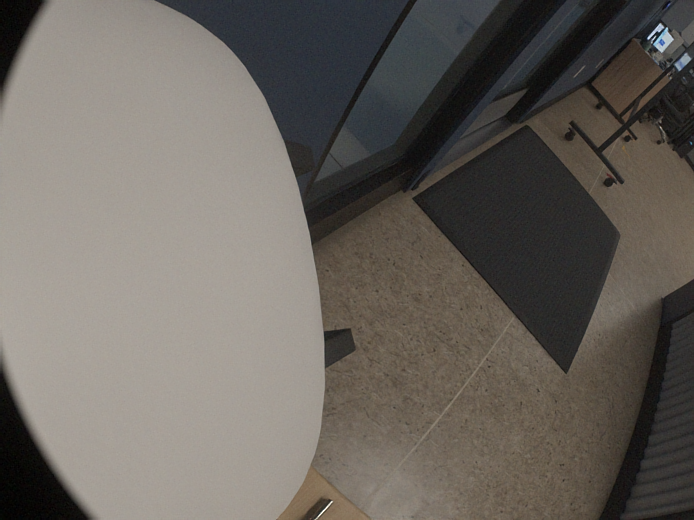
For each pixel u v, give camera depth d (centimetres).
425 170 138.1
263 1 26.5
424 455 95.6
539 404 123.3
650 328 186.7
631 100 339.8
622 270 199.4
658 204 296.5
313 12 32.4
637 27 277.9
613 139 228.1
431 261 133.9
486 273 142.6
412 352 112.0
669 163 410.3
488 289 140.0
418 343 114.6
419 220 141.1
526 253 160.2
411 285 124.6
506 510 95.1
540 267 160.1
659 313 200.9
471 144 183.1
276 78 37.3
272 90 38.6
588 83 376.1
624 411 142.4
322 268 112.3
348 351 6.7
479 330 128.2
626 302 185.2
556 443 117.4
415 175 137.9
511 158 194.4
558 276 163.5
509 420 114.3
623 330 171.2
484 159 181.1
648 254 230.9
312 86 43.9
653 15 293.4
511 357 128.6
